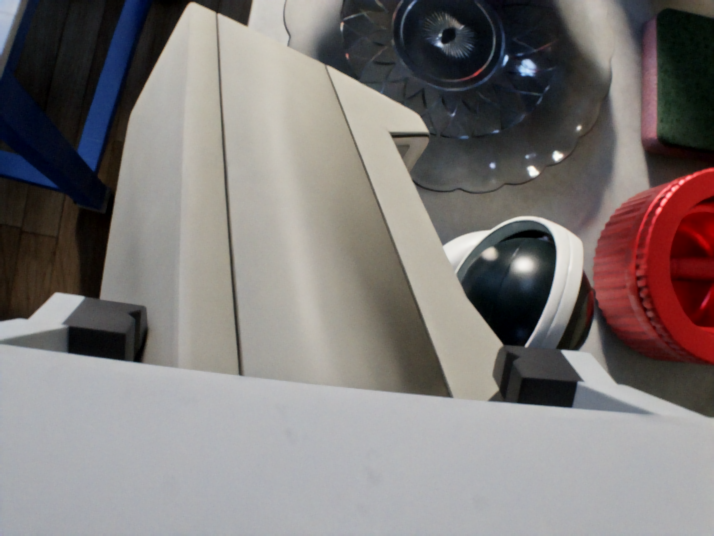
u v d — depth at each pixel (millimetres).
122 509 59
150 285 147
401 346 152
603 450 78
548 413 86
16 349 84
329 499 64
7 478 60
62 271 1252
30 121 709
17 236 1246
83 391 76
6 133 698
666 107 508
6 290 1238
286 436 74
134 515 58
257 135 197
